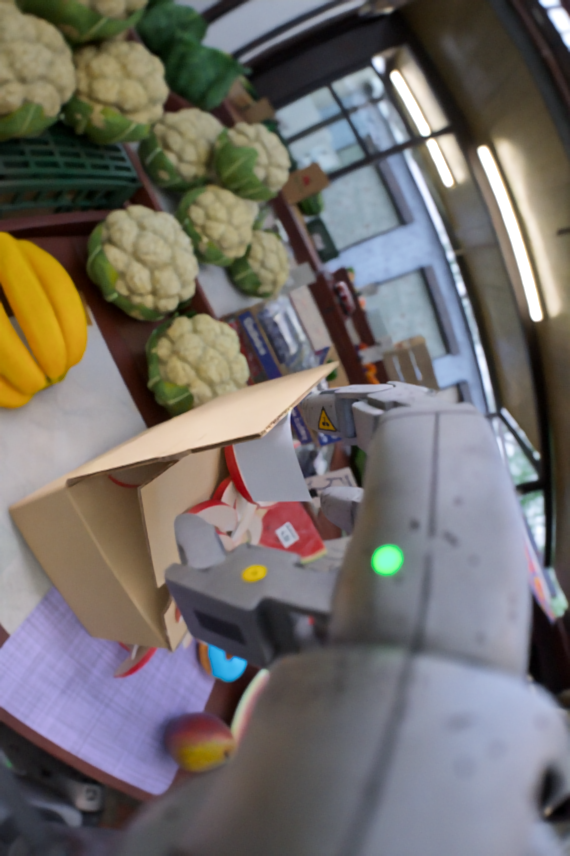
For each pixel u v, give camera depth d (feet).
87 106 0.891
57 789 0.890
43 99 0.659
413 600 0.165
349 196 17.209
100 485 0.803
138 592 0.810
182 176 1.751
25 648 0.790
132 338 1.595
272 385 1.085
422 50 4.538
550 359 6.736
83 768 0.764
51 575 0.921
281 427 0.633
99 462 0.760
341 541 2.226
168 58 1.893
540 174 3.931
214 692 1.393
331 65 5.334
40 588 0.907
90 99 0.884
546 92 2.562
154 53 2.088
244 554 0.327
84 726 0.836
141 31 1.809
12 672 0.727
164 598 0.878
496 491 0.189
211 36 5.359
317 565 2.304
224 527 0.934
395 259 18.412
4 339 0.793
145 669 1.131
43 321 0.864
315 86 5.691
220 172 1.802
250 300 2.745
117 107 0.956
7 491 0.904
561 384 6.544
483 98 4.040
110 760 0.849
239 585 0.283
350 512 0.581
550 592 12.384
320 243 6.635
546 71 2.380
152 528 0.682
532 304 6.232
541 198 4.296
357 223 17.925
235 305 2.453
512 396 11.126
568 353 5.740
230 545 0.971
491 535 0.173
